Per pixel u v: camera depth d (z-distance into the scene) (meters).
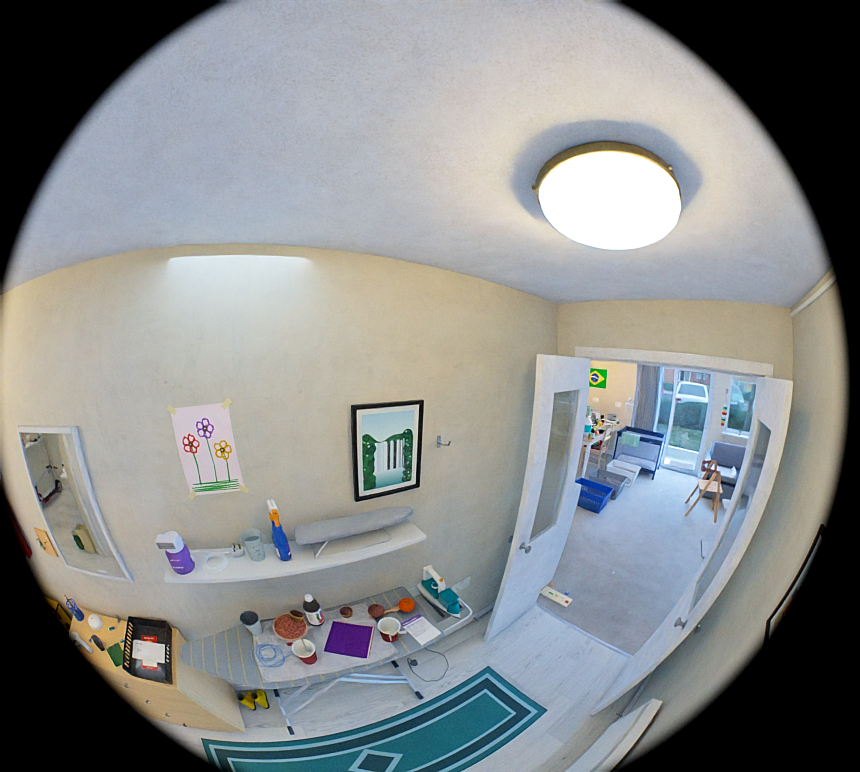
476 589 1.484
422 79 0.181
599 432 4.002
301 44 0.094
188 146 0.192
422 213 0.583
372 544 0.869
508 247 0.763
